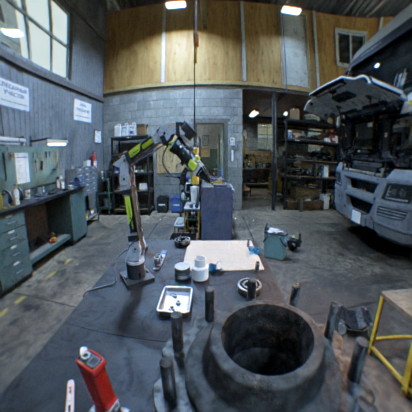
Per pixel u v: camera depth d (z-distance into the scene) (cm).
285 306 39.2
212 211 306.5
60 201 376.3
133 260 100.8
